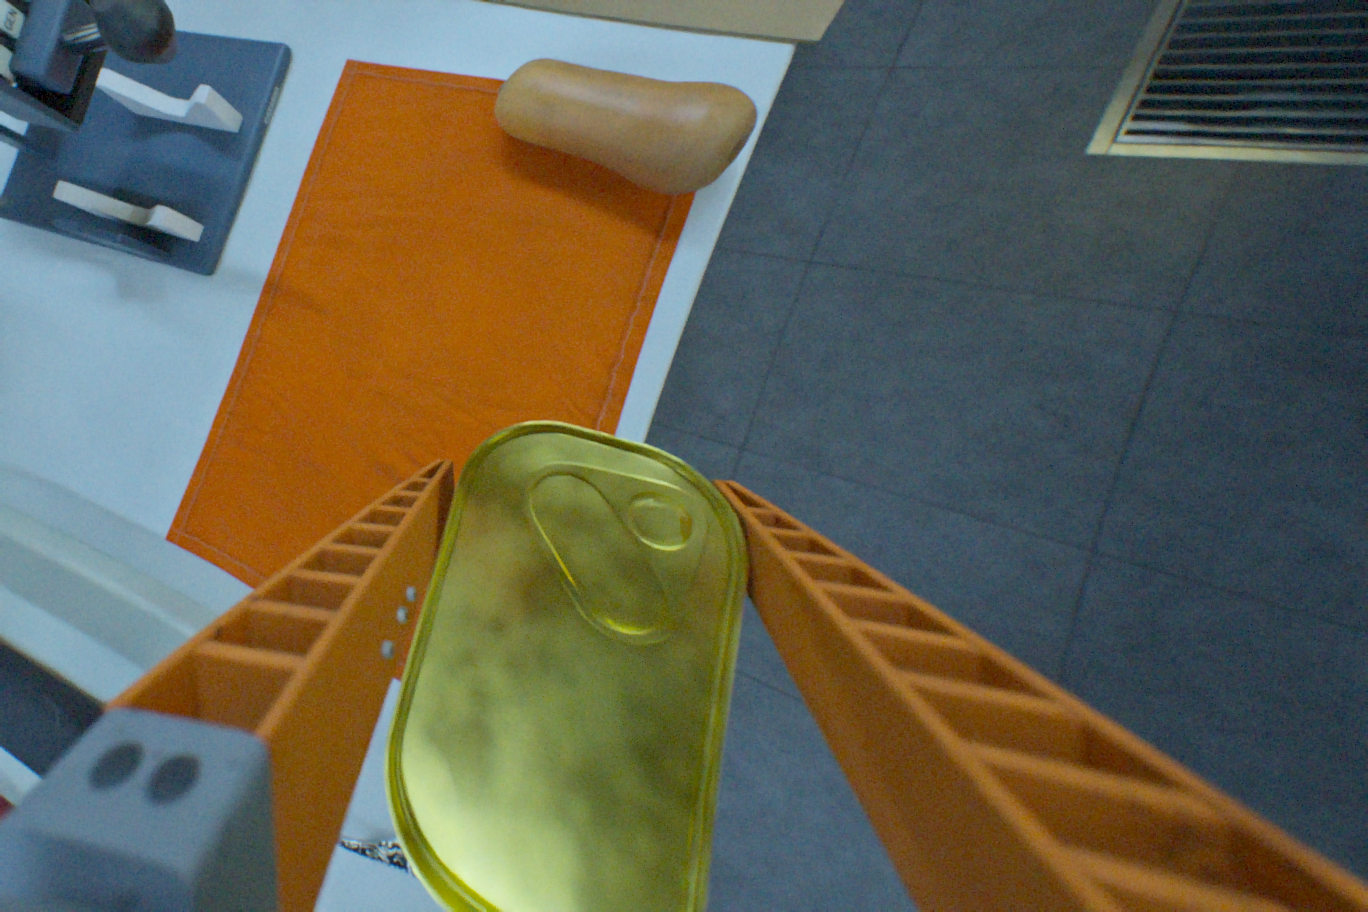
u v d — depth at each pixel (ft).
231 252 1.390
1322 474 2.881
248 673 0.241
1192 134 3.218
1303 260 3.002
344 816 0.260
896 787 0.230
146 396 1.402
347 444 1.202
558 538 0.418
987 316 3.269
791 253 3.587
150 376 1.408
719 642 0.371
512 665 0.408
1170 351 3.062
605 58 1.161
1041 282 3.233
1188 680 2.894
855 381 3.386
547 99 1.023
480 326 1.149
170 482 1.336
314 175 1.342
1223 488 2.947
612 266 1.084
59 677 1.224
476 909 0.384
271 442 1.264
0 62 0.998
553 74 1.026
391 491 0.434
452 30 1.286
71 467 1.438
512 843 0.385
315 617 0.268
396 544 0.343
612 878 0.363
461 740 0.409
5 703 1.024
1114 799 0.189
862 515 3.285
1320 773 2.773
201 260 1.365
